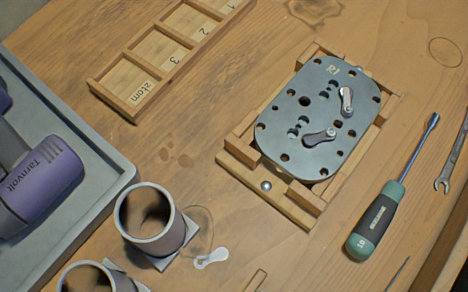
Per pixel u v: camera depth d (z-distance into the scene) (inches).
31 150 16.94
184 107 19.90
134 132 19.33
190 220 16.88
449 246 14.41
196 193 17.91
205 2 22.49
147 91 19.79
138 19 22.65
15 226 15.61
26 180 15.65
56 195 16.73
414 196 17.58
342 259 16.44
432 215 17.14
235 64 21.01
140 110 18.91
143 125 19.49
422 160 18.38
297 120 17.63
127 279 15.18
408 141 18.85
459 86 20.29
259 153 17.05
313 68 18.88
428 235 16.73
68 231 16.02
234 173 17.92
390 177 18.04
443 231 16.39
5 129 17.07
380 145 18.78
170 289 16.04
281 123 17.58
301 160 16.78
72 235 15.91
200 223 17.22
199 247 16.82
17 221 15.57
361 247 15.39
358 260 16.39
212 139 19.08
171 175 18.31
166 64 20.51
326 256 16.52
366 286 15.88
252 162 17.15
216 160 18.34
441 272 13.45
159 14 21.55
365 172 18.18
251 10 22.76
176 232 14.88
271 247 16.77
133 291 15.09
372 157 18.51
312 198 16.11
